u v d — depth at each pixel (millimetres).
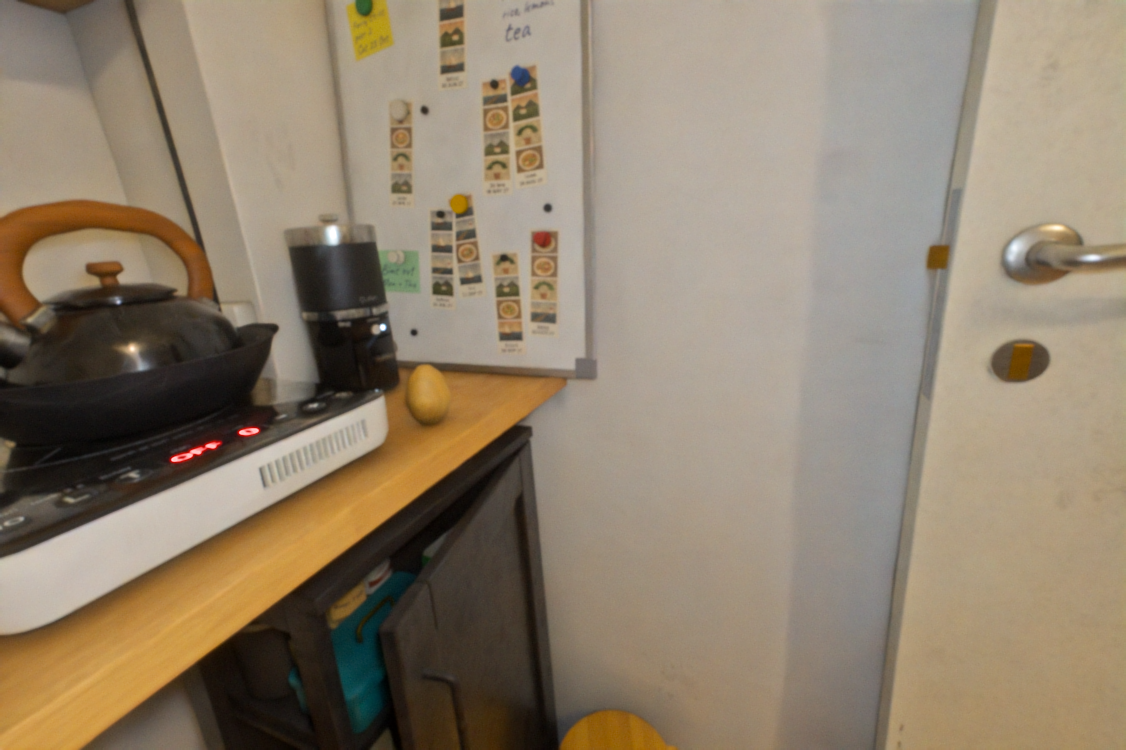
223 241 699
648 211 678
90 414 401
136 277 775
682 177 649
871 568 694
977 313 467
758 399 690
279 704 633
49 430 402
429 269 783
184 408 445
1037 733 560
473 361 781
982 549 524
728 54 591
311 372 783
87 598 302
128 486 333
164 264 767
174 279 768
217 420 449
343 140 803
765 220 624
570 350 709
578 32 626
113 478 347
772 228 623
